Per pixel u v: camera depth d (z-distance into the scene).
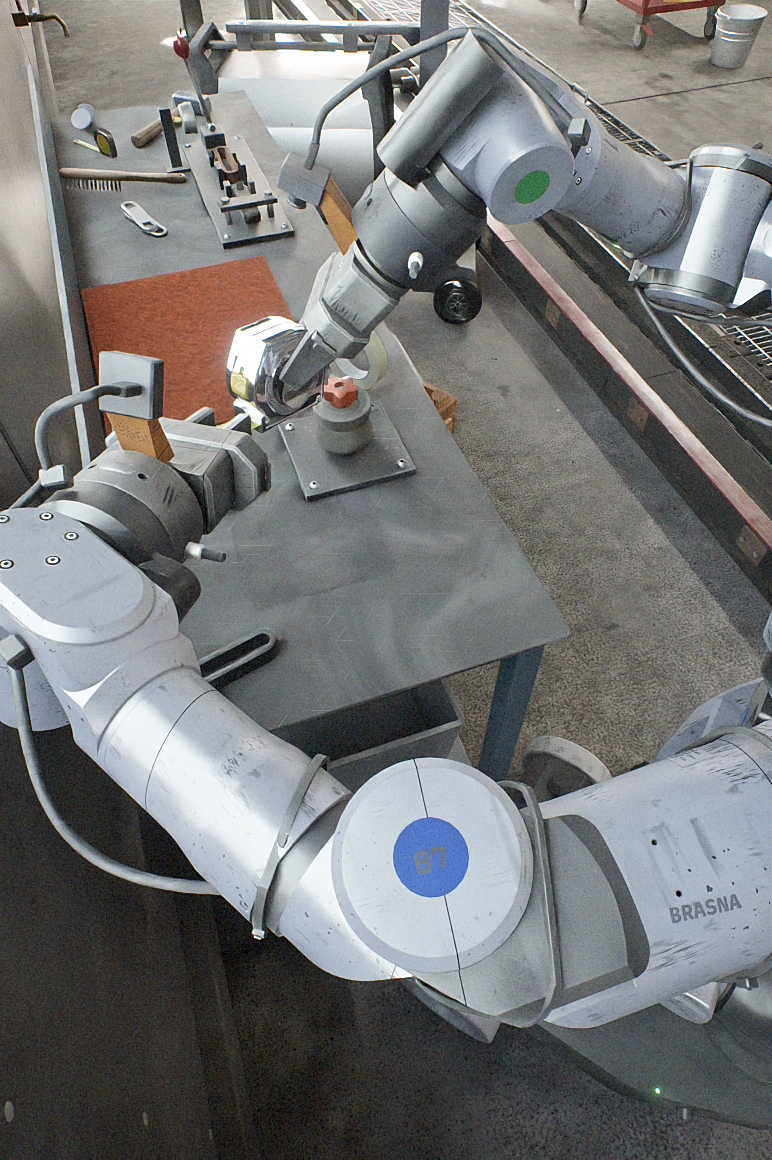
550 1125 1.346
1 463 1.116
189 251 1.501
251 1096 1.378
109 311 1.365
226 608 0.955
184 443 0.528
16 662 0.346
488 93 0.507
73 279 1.371
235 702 0.872
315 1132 1.344
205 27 2.428
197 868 0.332
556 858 0.285
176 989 1.269
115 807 1.209
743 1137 1.333
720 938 0.284
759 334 2.839
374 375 1.176
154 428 0.467
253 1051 1.421
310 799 0.325
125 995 0.980
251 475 0.534
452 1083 1.387
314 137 0.554
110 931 0.994
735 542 2.136
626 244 0.651
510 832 0.280
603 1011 0.286
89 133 1.856
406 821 0.285
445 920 0.268
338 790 0.340
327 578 0.983
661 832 0.295
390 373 1.250
